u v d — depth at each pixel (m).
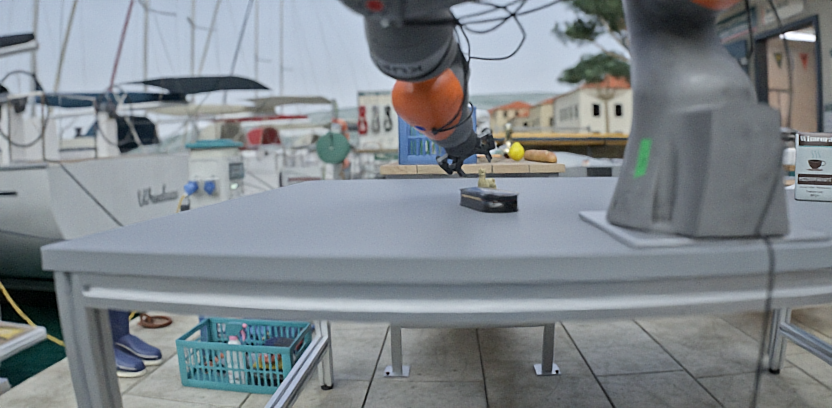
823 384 1.587
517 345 2.286
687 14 0.596
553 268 0.516
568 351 2.182
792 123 6.783
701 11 0.579
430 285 0.536
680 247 0.516
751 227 0.503
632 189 0.609
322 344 1.765
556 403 1.715
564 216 0.790
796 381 1.648
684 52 0.584
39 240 4.071
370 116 7.979
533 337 2.377
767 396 1.577
